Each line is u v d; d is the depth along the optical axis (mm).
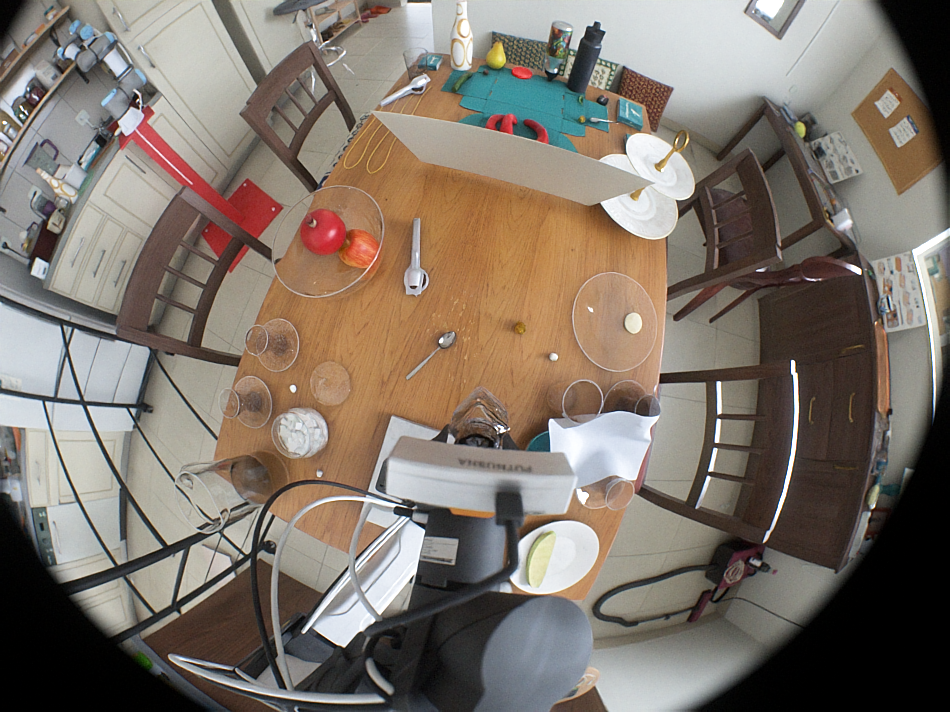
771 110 991
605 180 386
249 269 1395
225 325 1272
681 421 1041
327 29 2308
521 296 549
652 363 487
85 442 547
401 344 519
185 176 1006
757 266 478
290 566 789
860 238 540
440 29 1768
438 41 1879
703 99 1429
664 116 1748
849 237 594
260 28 1308
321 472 416
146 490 815
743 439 936
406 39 2307
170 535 717
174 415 1054
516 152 402
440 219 616
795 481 474
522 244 591
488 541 124
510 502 94
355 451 443
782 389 319
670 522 827
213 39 976
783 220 1288
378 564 212
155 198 1045
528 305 542
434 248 590
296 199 1561
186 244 557
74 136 586
